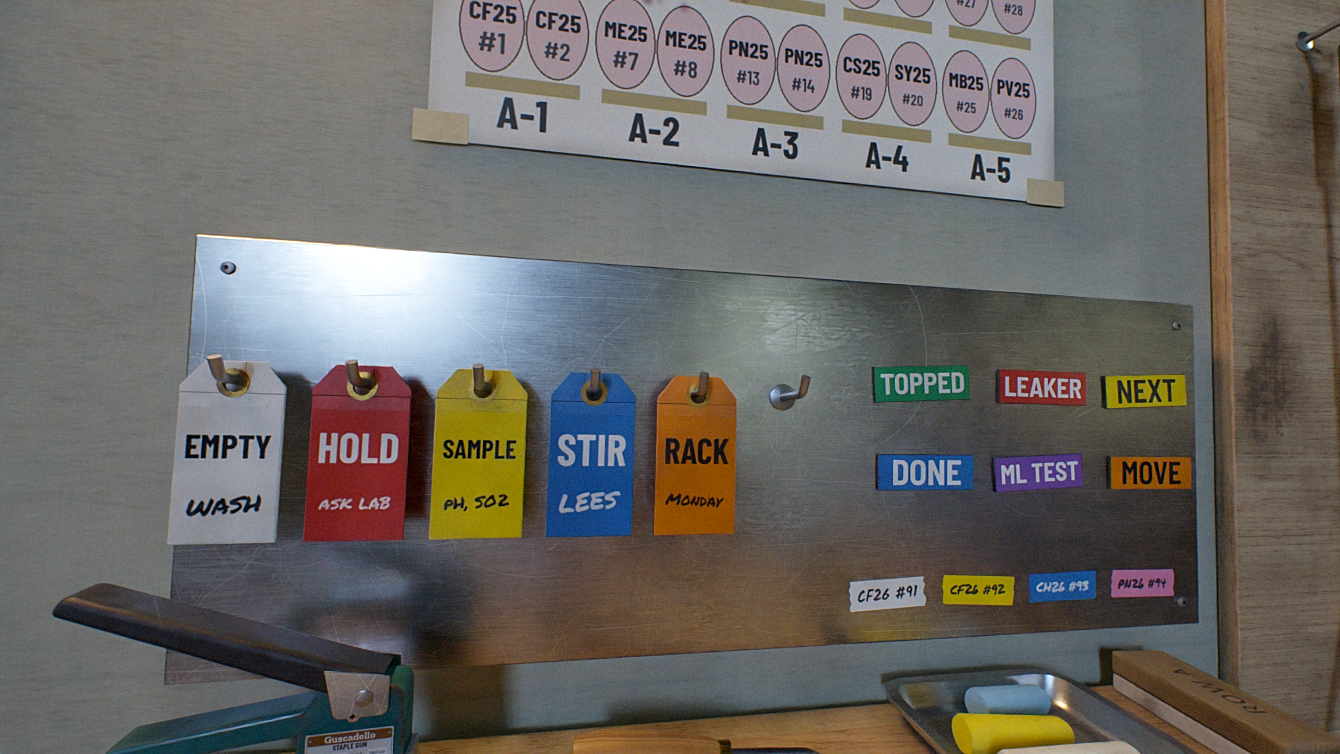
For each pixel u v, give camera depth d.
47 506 0.345
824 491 0.421
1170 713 0.407
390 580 0.362
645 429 0.398
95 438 0.351
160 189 0.364
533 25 0.410
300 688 0.366
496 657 0.372
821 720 0.400
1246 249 0.506
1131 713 0.380
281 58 0.381
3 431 0.342
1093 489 0.465
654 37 0.427
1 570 0.339
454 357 0.376
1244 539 0.492
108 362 0.354
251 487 0.326
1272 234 0.513
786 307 0.421
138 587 0.352
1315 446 0.511
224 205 0.370
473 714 0.385
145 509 0.354
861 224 0.456
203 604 0.342
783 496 0.414
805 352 0.423
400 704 0.280
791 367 0.420
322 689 0.271
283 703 0.277
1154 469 0.474
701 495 0.376
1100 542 0.464
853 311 0.432
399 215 0.390
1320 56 0.534
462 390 0.351
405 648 0.362
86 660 0.345
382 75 0.392
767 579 0.409
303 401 0.357
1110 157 0.505
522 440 0.356
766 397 0.415
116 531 0.351
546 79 0.410
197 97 0.370
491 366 0.380
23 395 0.345
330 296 0.363
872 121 0.459
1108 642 0.482
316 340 0.360
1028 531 0.452
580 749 0.327
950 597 0.435
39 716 0.339
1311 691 0.498
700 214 0.431
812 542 0.417
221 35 0.374
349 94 0.388
